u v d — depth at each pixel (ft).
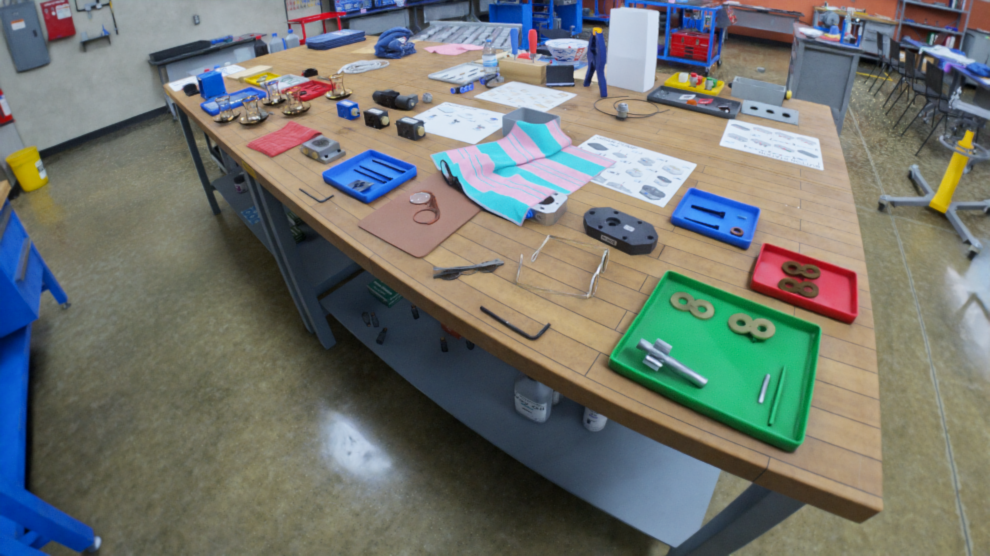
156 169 9.325
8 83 8.779
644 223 2.159
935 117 10.889
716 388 1.242
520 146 3.274
